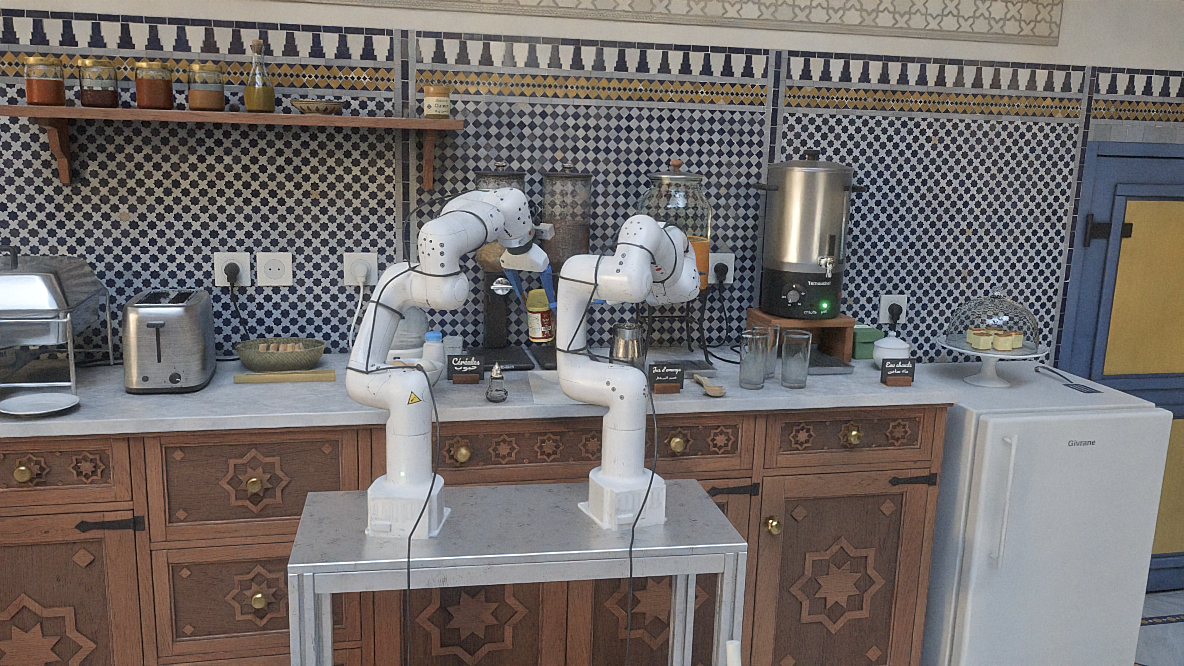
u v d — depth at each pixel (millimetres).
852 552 2418
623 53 2560
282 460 2059
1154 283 3089
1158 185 3007
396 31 2424
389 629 2181
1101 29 2862
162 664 2085
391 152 2480
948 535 2542
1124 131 2945
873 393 2317
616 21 2543
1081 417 2424
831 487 2362
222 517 2055
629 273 1726
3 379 2032
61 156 2273
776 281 2570
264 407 2049
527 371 2417
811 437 2327
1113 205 2993
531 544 1706
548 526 1785
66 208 2338
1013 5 2781
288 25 2366
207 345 2205
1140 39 2897
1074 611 2541
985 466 2391
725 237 2728
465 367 2290
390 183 2495
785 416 2295
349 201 2481
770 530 2315
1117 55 2891
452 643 2231
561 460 2200
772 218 2561
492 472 2161
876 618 2479
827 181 2479
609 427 1799
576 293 1780
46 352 2307
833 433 2342
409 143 2485
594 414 2163
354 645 2171
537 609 2261
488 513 1836
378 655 2188
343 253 2504
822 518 2383
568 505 1888
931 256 2885
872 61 2720
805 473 2339
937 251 2886
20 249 2334
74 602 2022
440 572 1648
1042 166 2907
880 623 2485
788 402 2265
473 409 2098
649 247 1748
